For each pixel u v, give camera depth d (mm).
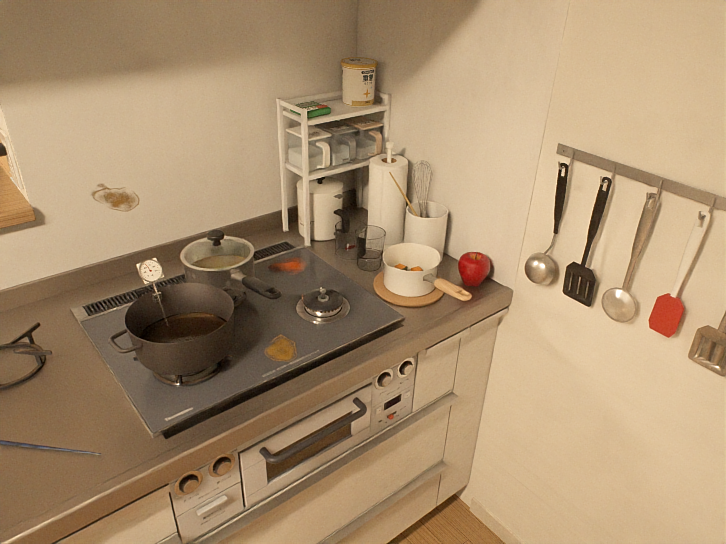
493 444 1717
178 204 1494
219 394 1100
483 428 1730
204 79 1397
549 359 1442
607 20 1072
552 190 1280
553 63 1180
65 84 1214
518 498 1705
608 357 1303
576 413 1428
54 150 1255
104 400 1093
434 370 1434
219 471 1079
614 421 1346
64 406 1076
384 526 1625
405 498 1582
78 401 1088
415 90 1508
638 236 1117
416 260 1496
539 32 1183
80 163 1300
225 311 1188
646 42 1031
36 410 1065
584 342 1342
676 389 1197
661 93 1038
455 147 1461
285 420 1114
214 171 1519
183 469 998
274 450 1166
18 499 905
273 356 1200
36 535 863
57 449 986
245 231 1650
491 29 1270
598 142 1161
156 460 971
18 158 1218
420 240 1512
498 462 1725
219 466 1075
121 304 1340
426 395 1462
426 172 1572
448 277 1509
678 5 973
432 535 1824
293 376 1199
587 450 1438
